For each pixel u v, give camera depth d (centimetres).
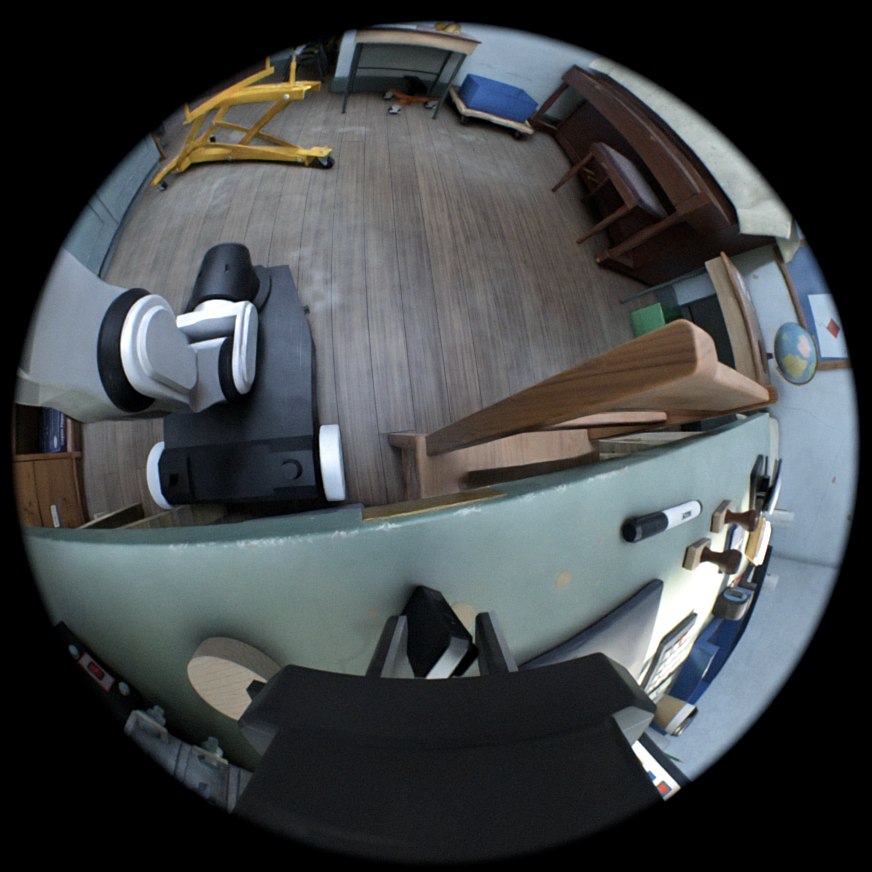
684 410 33.4
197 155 49.3
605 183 94.8
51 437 35.9
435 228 93.2
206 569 11.1
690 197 48.5
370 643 13.5
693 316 112.8
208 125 49.1
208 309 44.3
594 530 17.6
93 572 7.7
